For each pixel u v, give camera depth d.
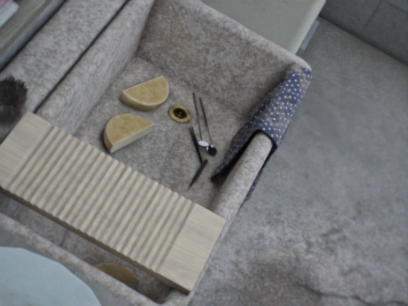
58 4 2.389
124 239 2.003
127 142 2.486
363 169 3.454
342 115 3.594
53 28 2.339
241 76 2.619
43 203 1.996
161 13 2.599
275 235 3.138
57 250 1.956
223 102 2.687
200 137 2.592
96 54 2.331
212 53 2.611
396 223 3.342
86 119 2.499
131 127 2.496
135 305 1.939
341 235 3.228
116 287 1.946
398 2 3.751
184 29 2.601
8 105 2.104
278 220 3.182
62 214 1.991
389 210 3.369
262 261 3.056
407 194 3.447
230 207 2.169
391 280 3.176
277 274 3.043
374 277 3.161
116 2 2.467
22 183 2.007
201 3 2.570
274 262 3.069
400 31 3.820
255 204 3.193
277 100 2.425
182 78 2.691
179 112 2.645
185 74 2.680
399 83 3.815
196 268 2.012
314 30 3.686
